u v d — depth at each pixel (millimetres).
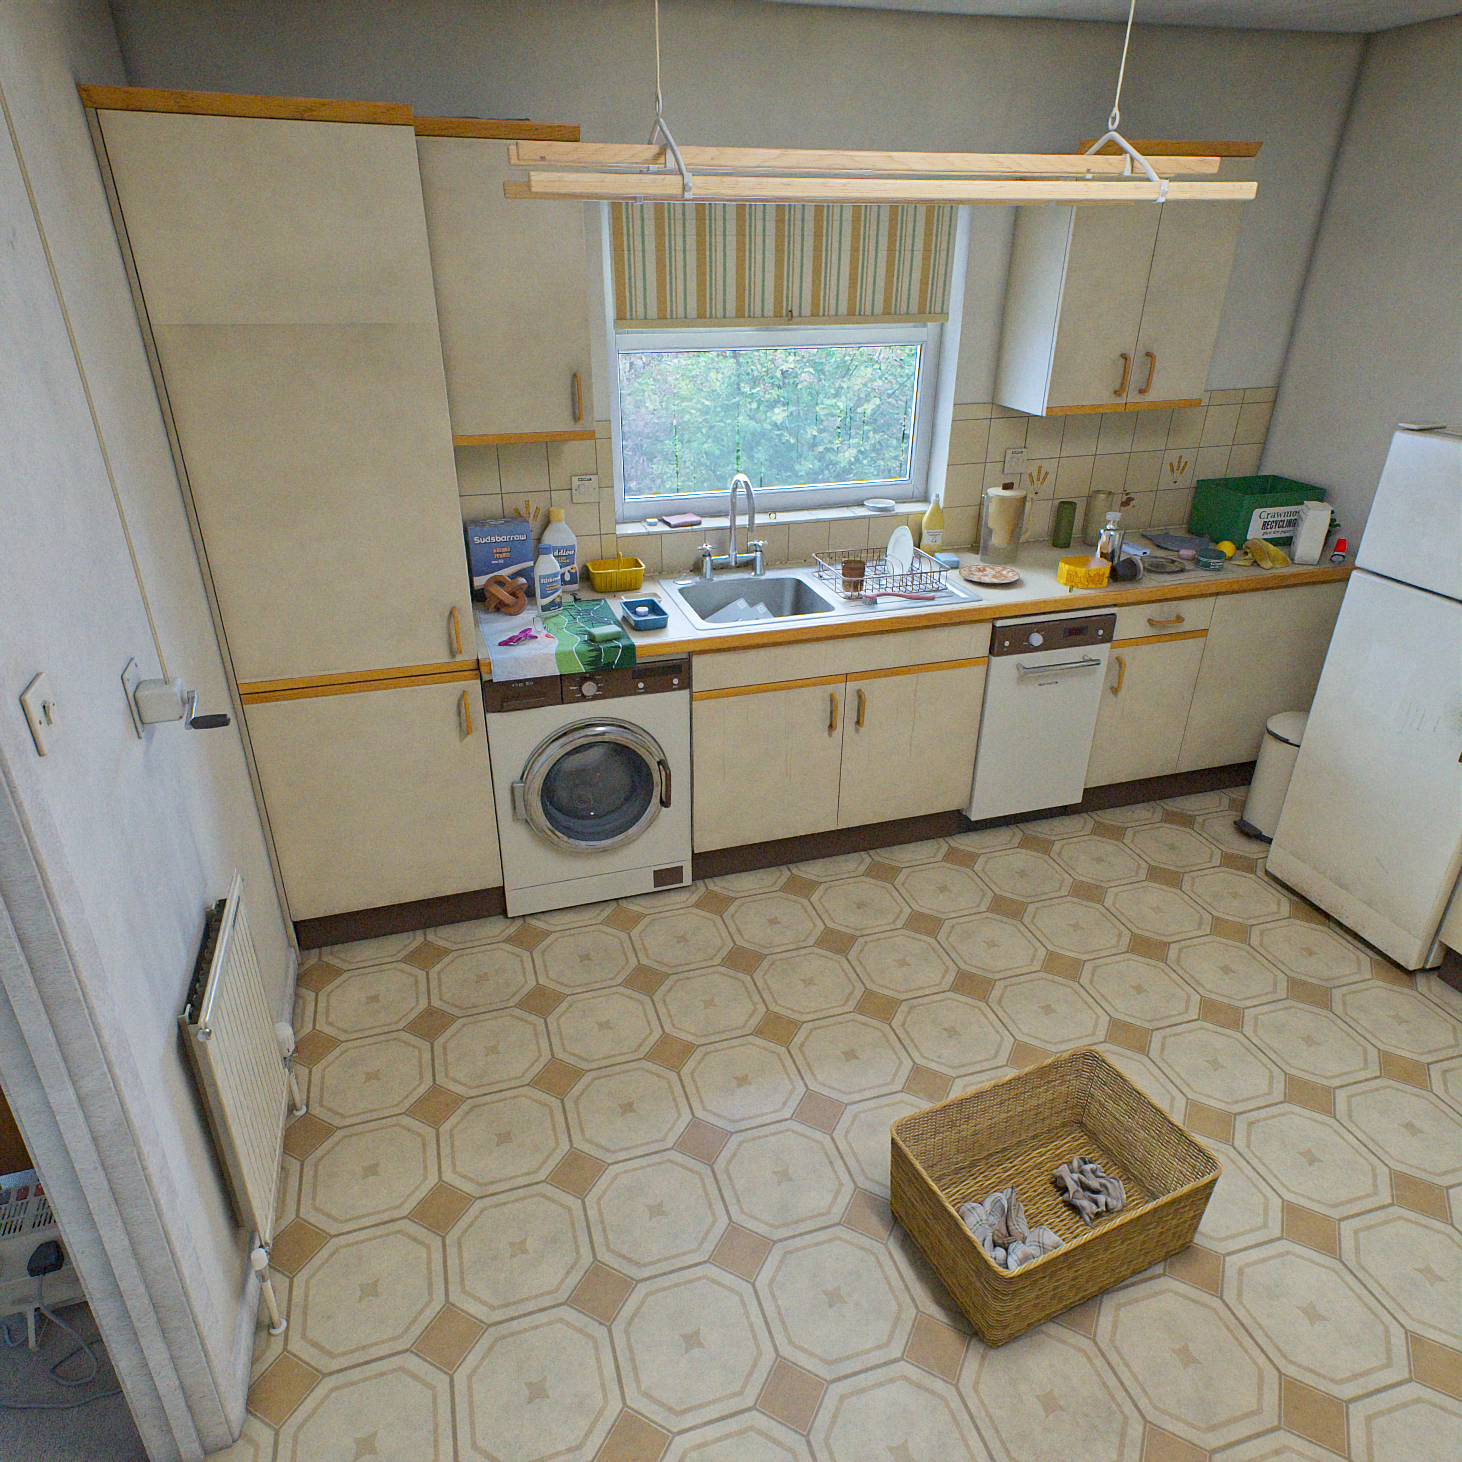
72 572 1555
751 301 3159
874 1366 1935
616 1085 2553
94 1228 1531
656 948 3040
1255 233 3543
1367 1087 2577
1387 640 2843
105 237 2035
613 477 3219
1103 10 2931
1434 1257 2161
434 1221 2207
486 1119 2456
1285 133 3421
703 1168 2330
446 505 2543
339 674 2642
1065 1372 1930
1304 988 2907
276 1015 2632
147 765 1797
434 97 2664
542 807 2971
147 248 2145
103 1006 1408
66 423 1629
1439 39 3158
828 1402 1876
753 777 3179
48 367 1586
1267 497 3614
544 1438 1821
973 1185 2289
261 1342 1976
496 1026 2741
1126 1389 1905
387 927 3079
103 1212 1510
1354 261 3494
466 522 3090
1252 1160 2370
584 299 2677
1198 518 3831
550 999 2837
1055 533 3703
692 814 3193
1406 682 2806
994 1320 1926
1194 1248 2165
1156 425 3745
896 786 3370
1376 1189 2307
